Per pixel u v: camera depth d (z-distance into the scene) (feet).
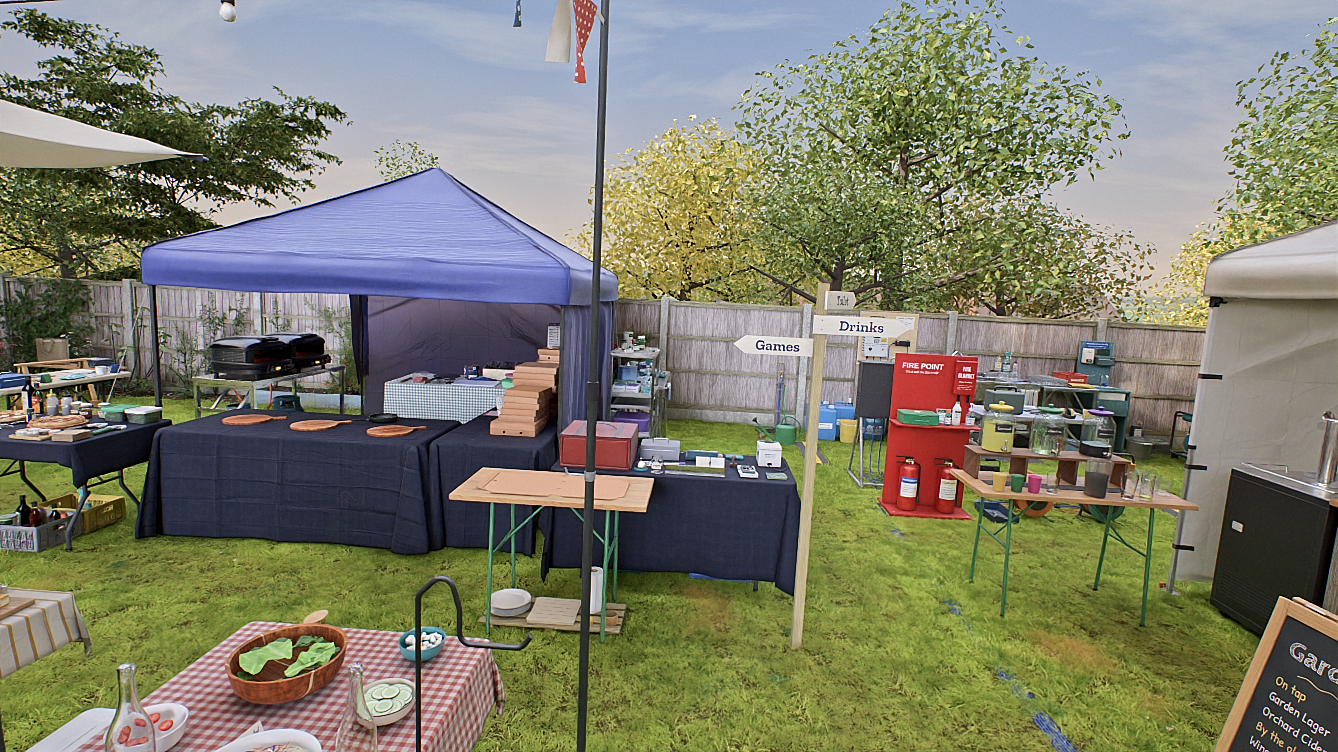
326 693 5.543
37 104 29.043
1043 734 9.139
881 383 20.769
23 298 30.408
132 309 30.331
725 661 10.468
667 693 9.660
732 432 27.452
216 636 10.533
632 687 9.746
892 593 13.228
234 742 4.548
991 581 14.092
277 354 20.655
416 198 18.147
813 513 17.938
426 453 14.040
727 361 29.111
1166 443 27.035
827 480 21.063
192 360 29.438
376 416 16.123
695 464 13.361
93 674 9.419
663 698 9.432
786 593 12.177
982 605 12.945
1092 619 12.587
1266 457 13.672
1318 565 10.859
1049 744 8.936
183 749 4.824
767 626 11.662
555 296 14.744
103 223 32.551
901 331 10.198
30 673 9.361
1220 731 9.389
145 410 14.573
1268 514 11.846
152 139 29.383
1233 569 12.545
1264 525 11.917
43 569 12.522
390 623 11.085
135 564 12.984
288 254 15.080
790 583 12.160
